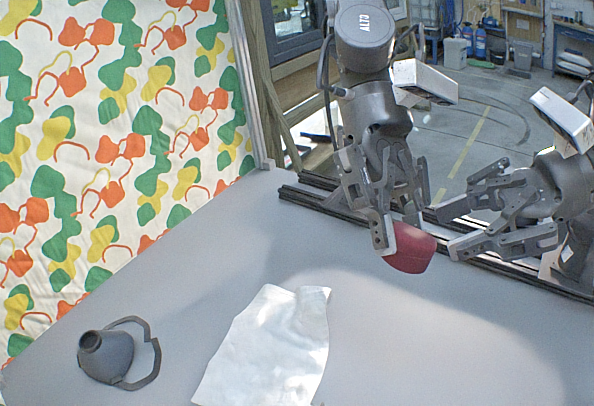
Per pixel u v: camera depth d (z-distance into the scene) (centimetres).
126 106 74.6
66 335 68.1
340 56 35.7
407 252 34.1
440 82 33.4
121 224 82.2
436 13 425.0
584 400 40.9
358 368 57.8
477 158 259.0
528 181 32.3
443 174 246.9
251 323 65.0
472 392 49.7
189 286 78.0
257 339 62.8
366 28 31.6
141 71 74.7
